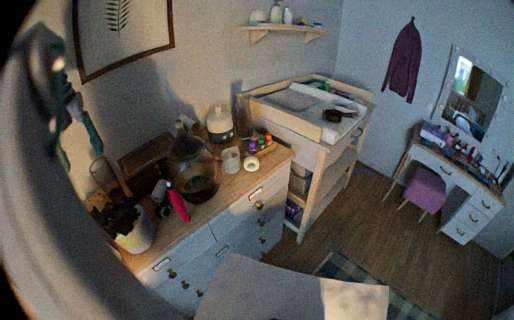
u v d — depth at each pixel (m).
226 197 0.608
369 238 1.383
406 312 0.842
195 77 0.773
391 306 0.911
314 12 1.098
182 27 0.580
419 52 1.041
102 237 0.068
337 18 1.341
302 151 0.883
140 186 0.544
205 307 0.392
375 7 1.103
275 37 0.995
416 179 1.307
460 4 0.497
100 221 0.331
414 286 0.996
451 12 0.624
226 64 0.864
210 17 0.641
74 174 0.461
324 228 1.472
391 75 1.370
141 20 0.421
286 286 0.460
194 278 0.664
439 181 1.278
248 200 0.712
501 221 0.811
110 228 0.337
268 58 1.054
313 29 0.959
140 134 0.687
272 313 0.397
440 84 1.092
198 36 0.662
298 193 1.180
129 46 0.449
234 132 0.854
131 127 0.636
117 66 0.449
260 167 0.724
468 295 0.732
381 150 1.873
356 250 1.309
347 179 1.710
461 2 0.474
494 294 0.544
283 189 0.915
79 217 0.051
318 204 1.487
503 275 0.631
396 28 1.105
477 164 0.999
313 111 0.979
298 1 0.933
